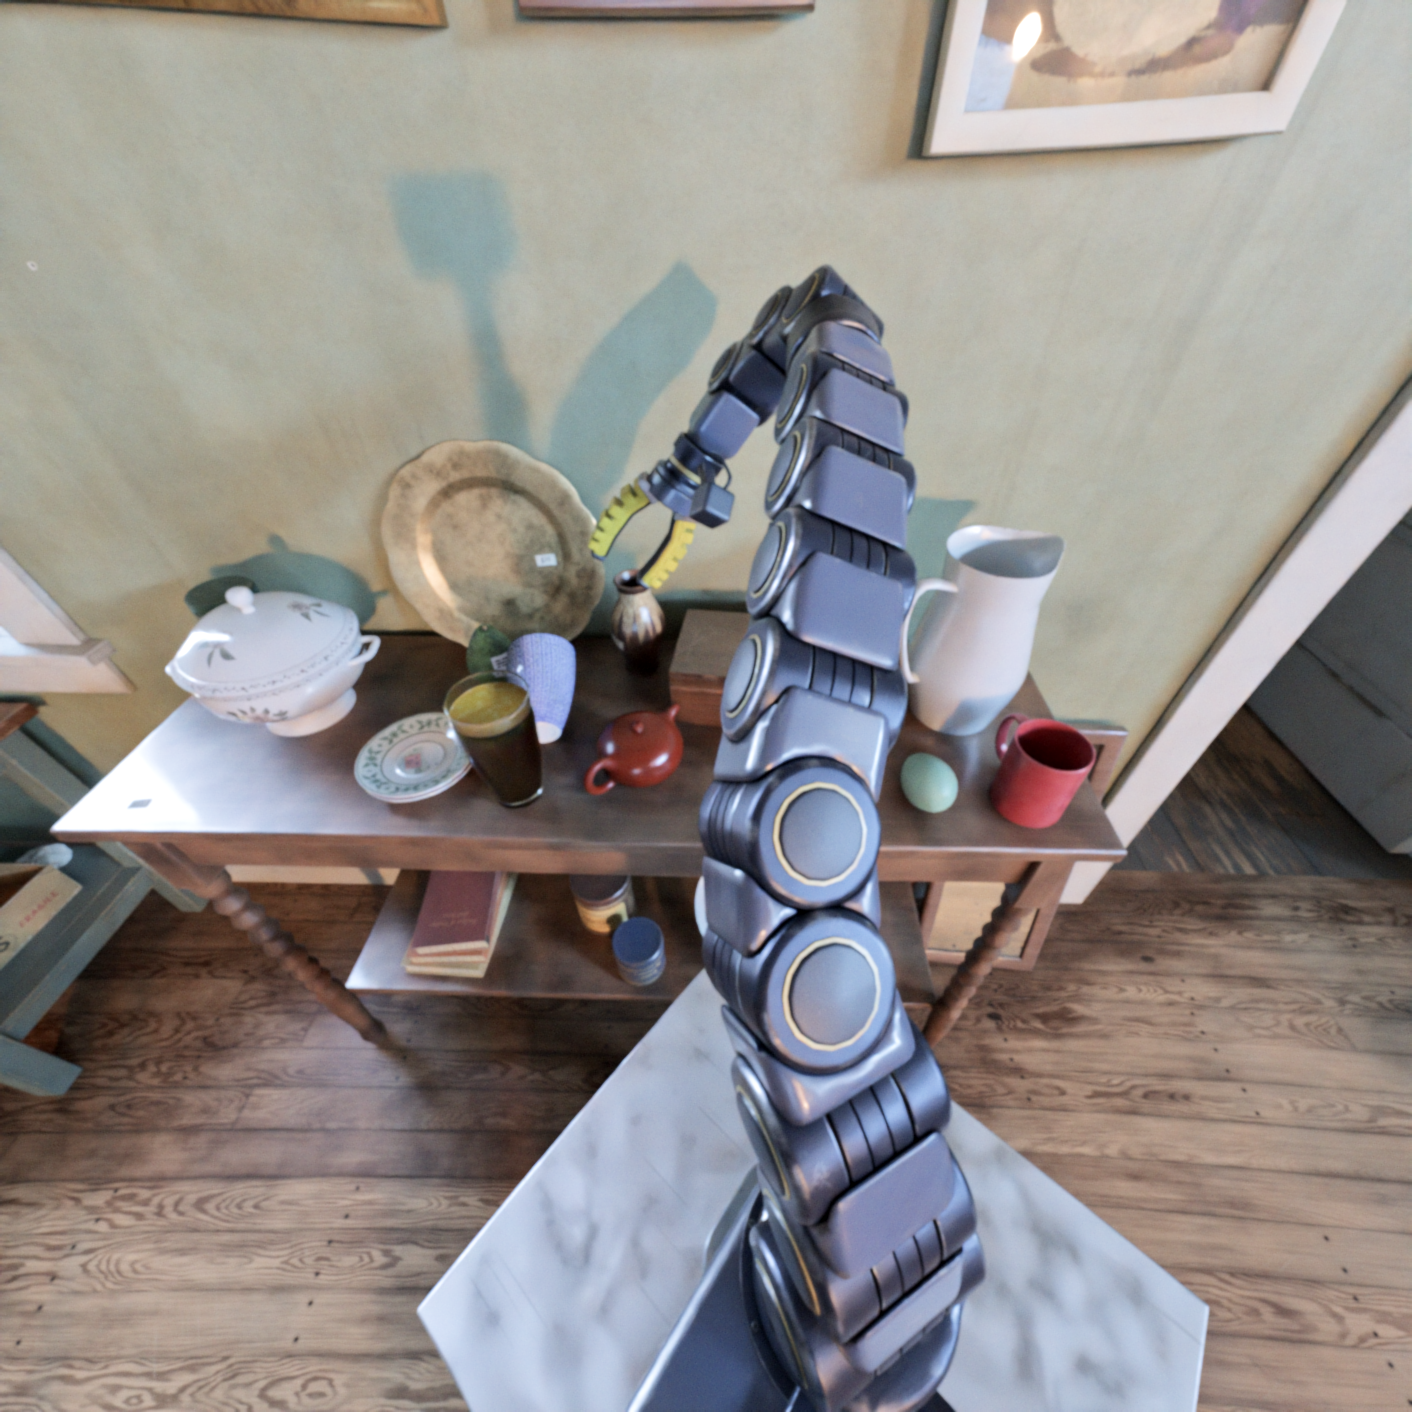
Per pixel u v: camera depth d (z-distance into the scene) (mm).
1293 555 839
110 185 630
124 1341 965
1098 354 697
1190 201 611
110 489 845
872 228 626
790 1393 320
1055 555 689
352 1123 1151
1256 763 1794
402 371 729
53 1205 1083
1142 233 627
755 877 219
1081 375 712
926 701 777
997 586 646
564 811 716
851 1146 218
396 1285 995
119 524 880
